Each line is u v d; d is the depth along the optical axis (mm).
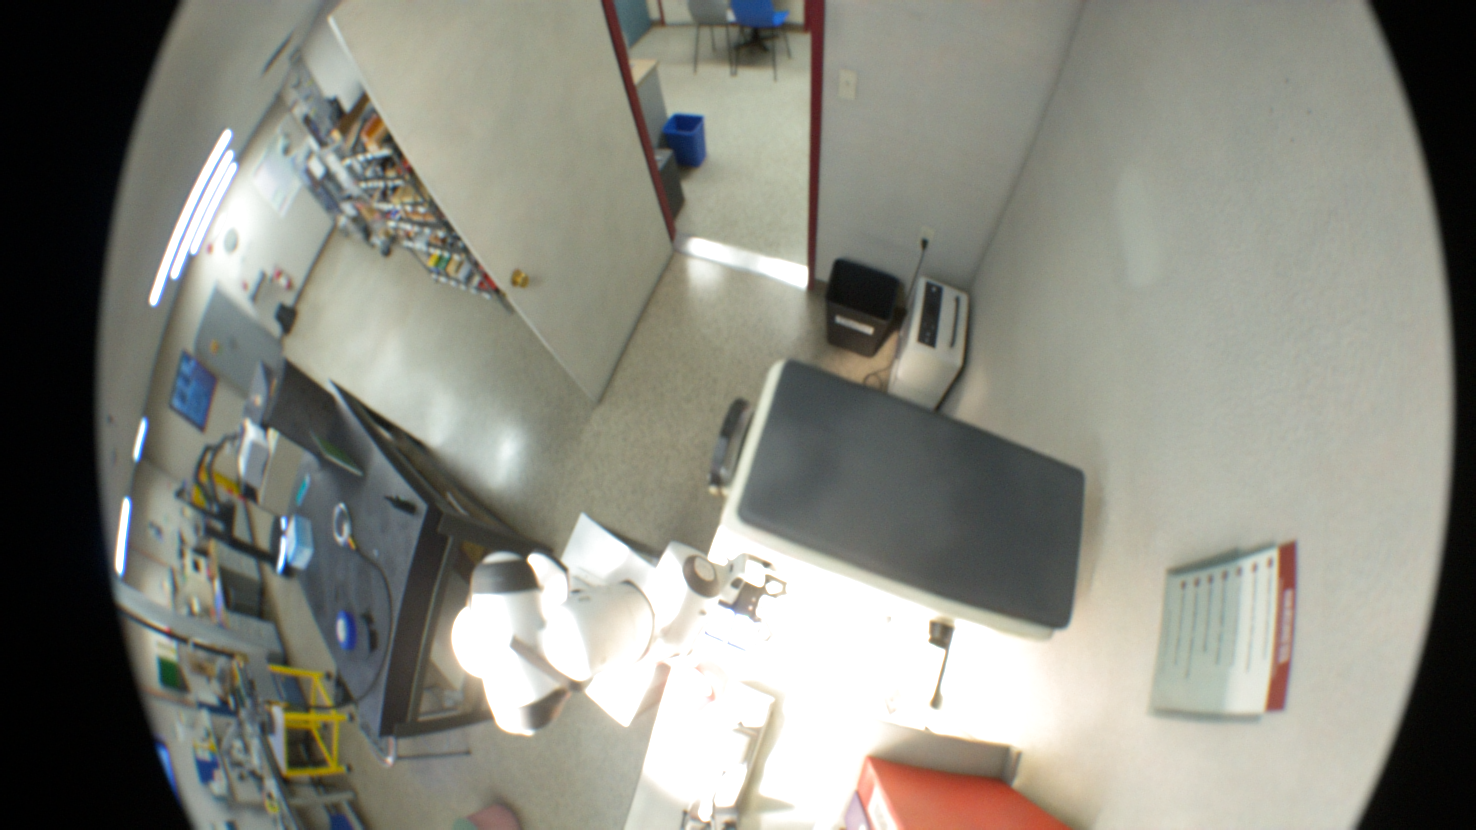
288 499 1615
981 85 1088
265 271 2377
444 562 1160
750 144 2958
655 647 653
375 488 1085
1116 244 592
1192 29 259
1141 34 422
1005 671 671
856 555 382
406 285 2809
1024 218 1189
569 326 1797
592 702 1665
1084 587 511
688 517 1993
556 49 1129
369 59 481
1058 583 351
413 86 664
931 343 1644
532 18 958
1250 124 187
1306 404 135
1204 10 212
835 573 408
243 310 1961
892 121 1366
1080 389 683
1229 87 211
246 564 1440
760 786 865
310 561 955
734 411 498
